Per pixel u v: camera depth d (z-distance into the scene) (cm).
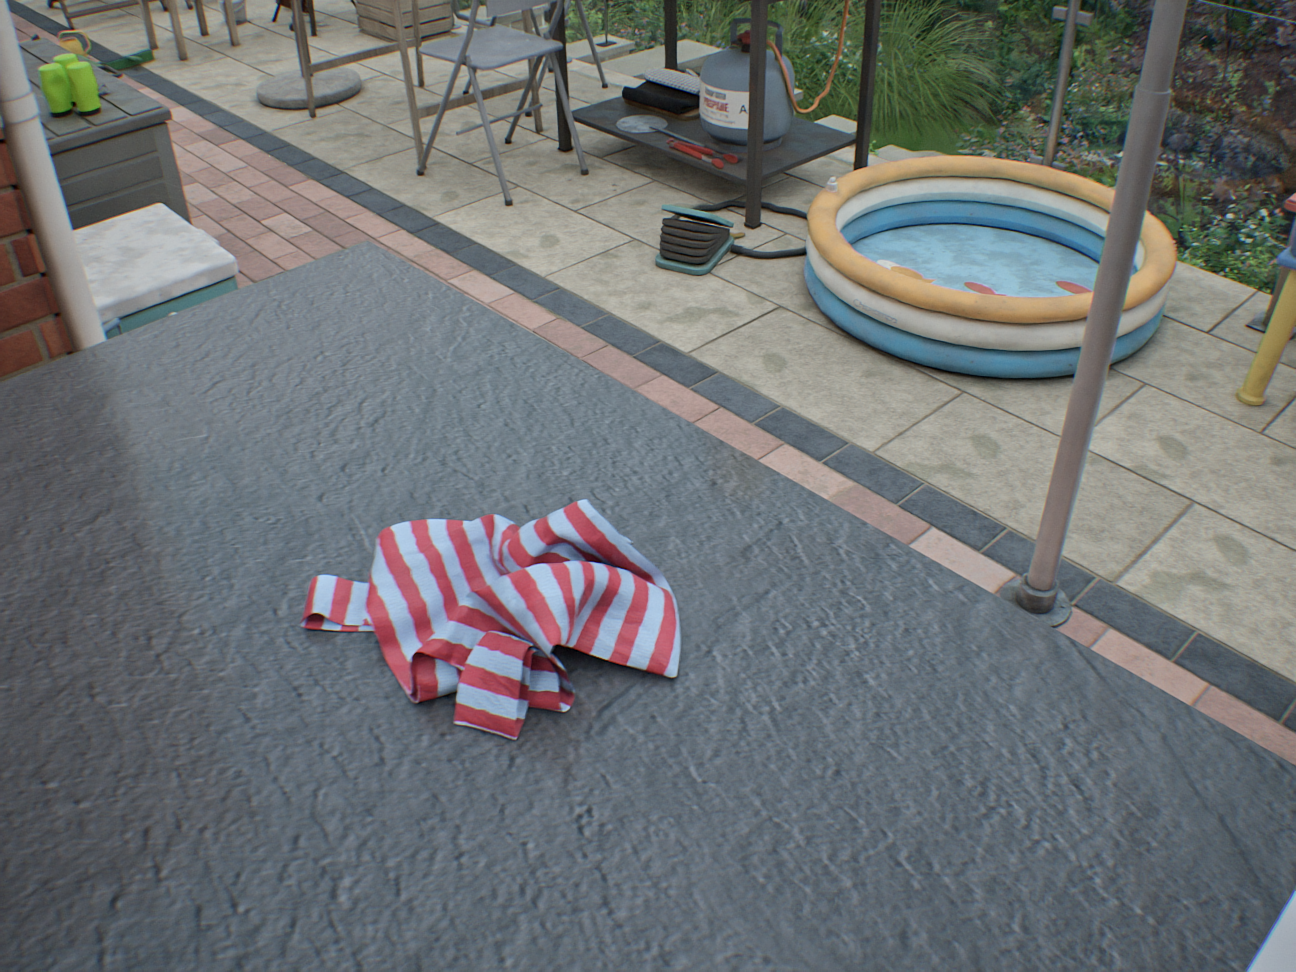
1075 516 228.9
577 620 79.7
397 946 63.2
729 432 256.6
